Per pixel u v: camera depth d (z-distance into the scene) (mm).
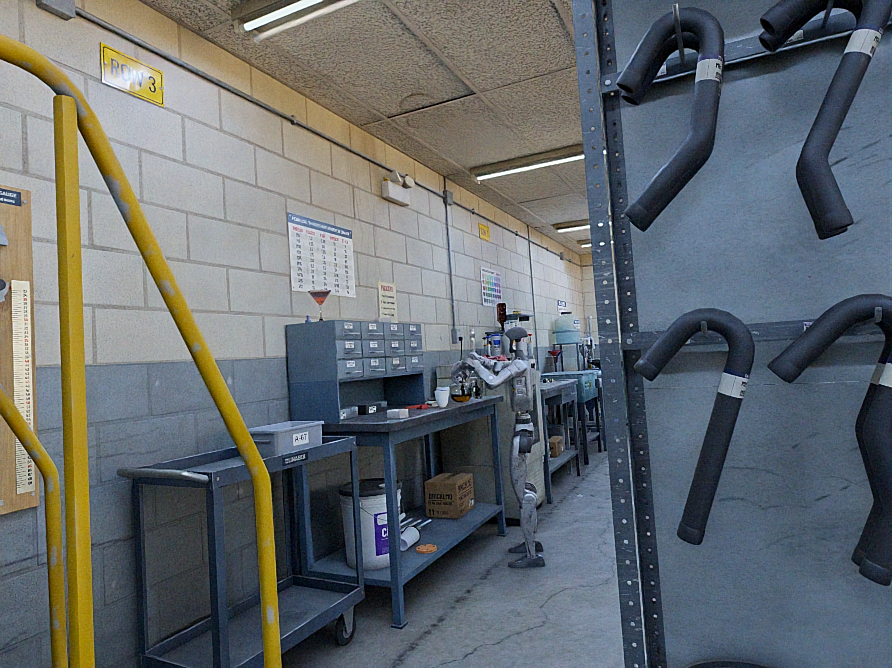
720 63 1152
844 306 1048
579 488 4875
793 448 1240
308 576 2764
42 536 1789
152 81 2277
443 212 4645
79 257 648
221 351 2484
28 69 621
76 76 2008
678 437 1340
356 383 3321
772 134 1269
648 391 1371
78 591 618
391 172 3942
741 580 1278
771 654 1250
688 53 1347
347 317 3339
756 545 1267
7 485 1698
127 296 2113
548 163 4274
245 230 2670
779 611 1246
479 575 3091
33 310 1801
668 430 1350
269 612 883
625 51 1409
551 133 3927
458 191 4956
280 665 889
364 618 2662
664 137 1366
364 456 3376
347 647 2399
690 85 1344
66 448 625
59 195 640
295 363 2808
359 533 2485
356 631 2538
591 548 3394
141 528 2011
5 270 1740
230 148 2628
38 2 1892
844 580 1196
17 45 602
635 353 1385
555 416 7099
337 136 3397
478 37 2681
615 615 2528
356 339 2866
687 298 1337
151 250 736
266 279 2768
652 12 1383
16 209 1781
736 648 1280
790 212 1251
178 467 2184
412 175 4214
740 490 1282
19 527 1735
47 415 1831
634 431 1382
